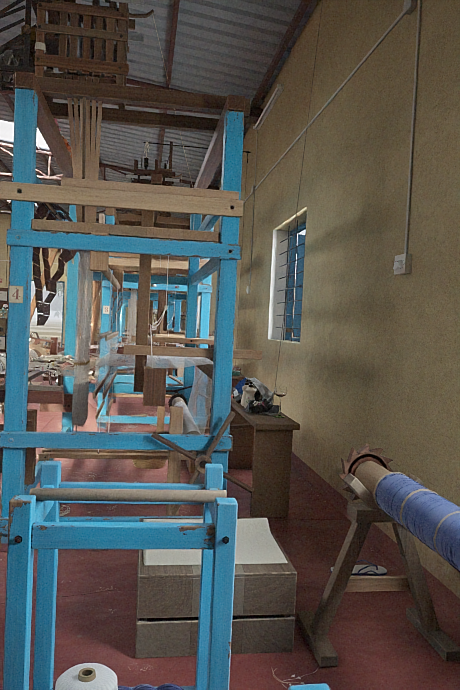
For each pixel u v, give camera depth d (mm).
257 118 6485
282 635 1961
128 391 4800
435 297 2485
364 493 2011
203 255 2732
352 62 3648
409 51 2839
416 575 2066
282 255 5761
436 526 1561
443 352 2400
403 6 2929
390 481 1902
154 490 1260
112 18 2863
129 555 2717
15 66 2831
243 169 7718
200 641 1411
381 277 3062
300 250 5728
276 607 1954
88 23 2852
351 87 3647
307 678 1826
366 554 2865
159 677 1795
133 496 1247
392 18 3059
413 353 2665
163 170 6501
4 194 2589
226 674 1134
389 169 3017
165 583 1895
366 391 3200
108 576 2484
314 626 2027
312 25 4616
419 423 2580
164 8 4946
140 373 2965
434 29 2594
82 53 2855
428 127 2611
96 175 3173
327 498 3778
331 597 2022
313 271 4306
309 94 4619
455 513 1555
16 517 1076
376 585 2095
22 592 1083
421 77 2700
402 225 2836
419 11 2726
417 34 2735
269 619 1953
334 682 1812
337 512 3504
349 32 3728
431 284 2524
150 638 1894
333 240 3874
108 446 2701
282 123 5530
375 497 2004
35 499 1114
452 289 2350
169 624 1902
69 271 4610
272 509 3360
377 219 3147
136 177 6433
